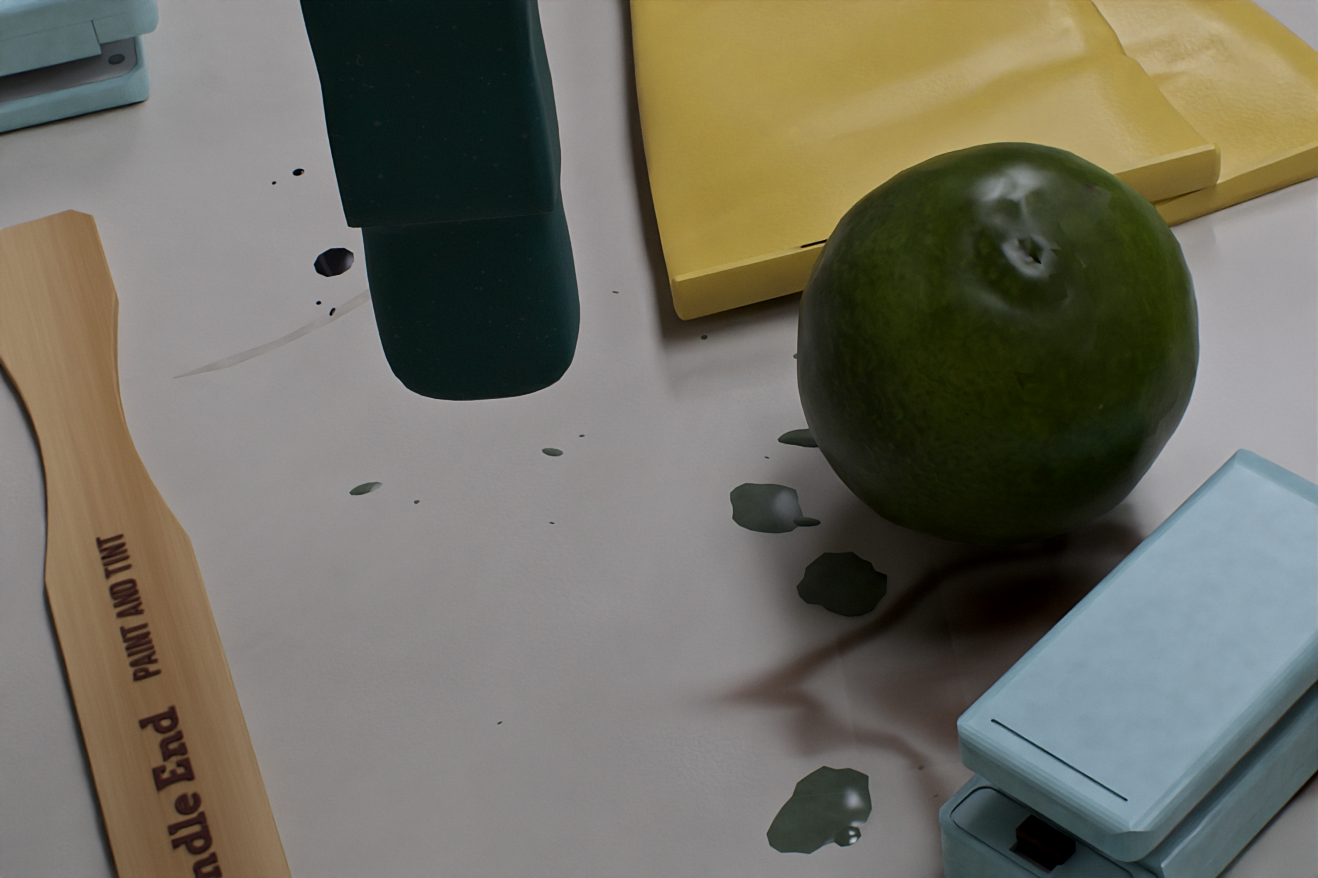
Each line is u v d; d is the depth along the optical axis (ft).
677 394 2.017
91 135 2.273
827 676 1.838
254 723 1.862
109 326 2.105
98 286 2.135
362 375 2.063
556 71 2.264
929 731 1.800
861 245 1.770
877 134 2.098
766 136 2.103
